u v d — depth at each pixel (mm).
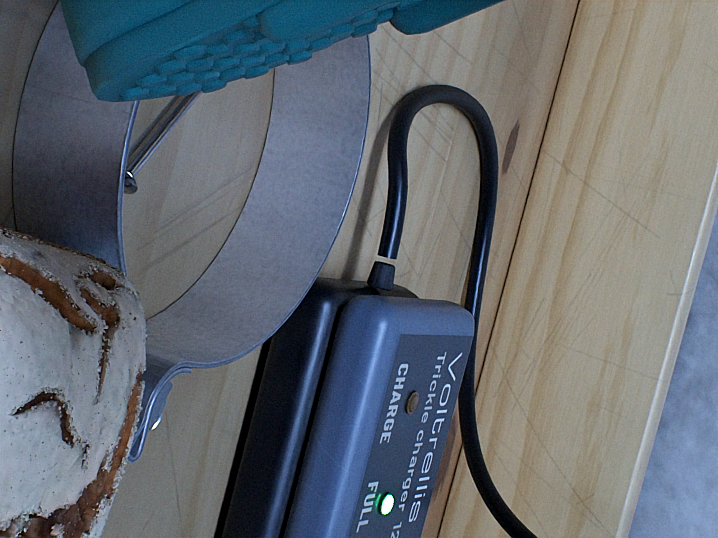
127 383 291
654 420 630
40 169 367
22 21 362
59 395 266
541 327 648
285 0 134
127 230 419
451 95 553
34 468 263
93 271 299
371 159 528
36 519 274
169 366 394
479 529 657
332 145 455
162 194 428
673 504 641
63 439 271
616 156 637
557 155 649
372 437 479
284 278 448
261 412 488
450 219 595
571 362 642
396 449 495
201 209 447
